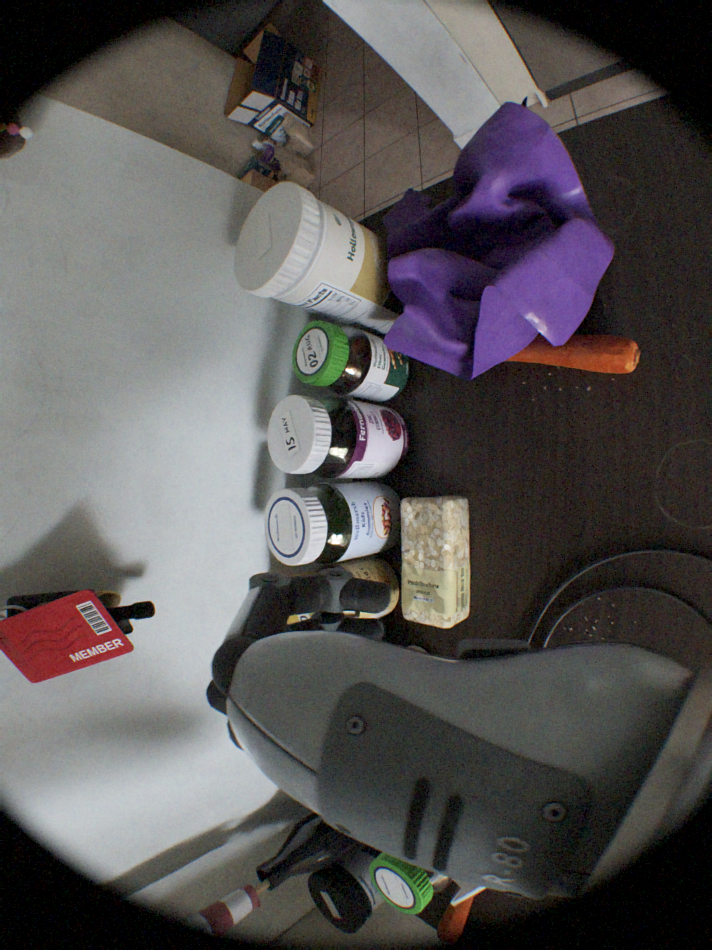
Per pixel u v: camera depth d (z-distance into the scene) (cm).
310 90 175.2
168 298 30.6
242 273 29.3
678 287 21.9
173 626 31.0
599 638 25.6
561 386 28.3
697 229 20.5
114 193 26.2
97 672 26.0
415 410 37.9
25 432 23.0
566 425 28.1
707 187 19.5
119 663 27.4
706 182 19.5
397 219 36.8
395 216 37.0
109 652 21.6
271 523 33.0
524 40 72.9
